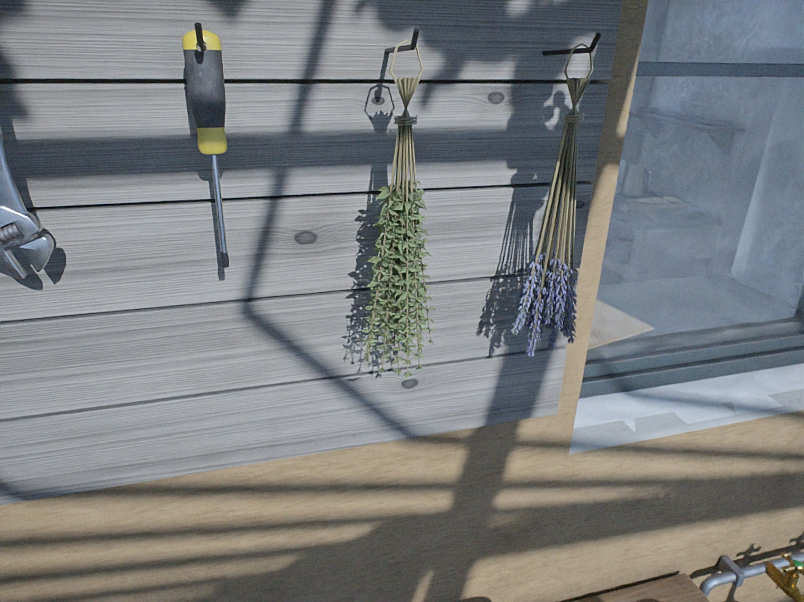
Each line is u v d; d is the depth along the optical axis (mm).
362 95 612
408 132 567
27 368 632
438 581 992
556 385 854
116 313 638
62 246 592
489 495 939
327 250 671
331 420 769
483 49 628
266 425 745
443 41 613
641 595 1116
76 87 539
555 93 670
